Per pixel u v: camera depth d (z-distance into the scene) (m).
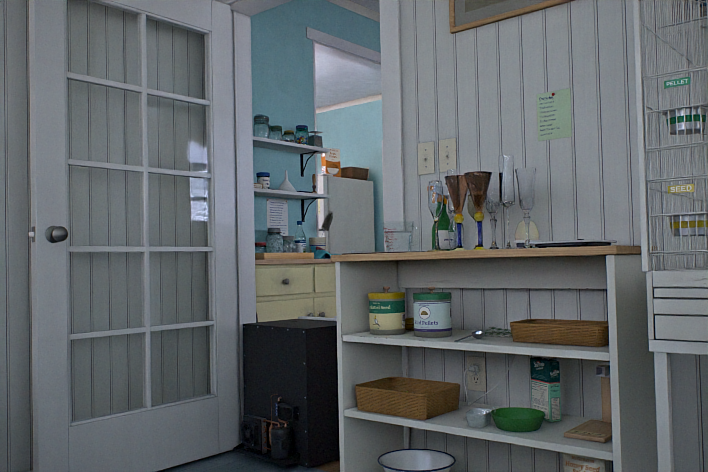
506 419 1.867
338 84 6.726
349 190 6.832
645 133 1.424
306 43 4.284
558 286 2.069
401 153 2.503
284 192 3.860
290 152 4.141
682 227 1.393
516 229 2.097
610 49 2.028
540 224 2.166
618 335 1.653
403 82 2.516
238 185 3.193
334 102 7.473
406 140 2.505
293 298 3.550
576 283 2.033
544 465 2.152
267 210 3.978
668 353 1.411
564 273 2.057
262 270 3.375
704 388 1.858
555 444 1.747
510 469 2.227
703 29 1.807
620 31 2.010
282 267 3.498
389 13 2.540
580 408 2.079
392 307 2.181
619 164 2.009
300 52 4.240
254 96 3.935
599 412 2.041
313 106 4.312
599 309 2.043
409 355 2.489
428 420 2.032
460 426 1.949
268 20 4.041
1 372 2.479
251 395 3.048
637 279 1.775
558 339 1.834
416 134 2.477
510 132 2.236
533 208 2.182
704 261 1.776
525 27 2.204
